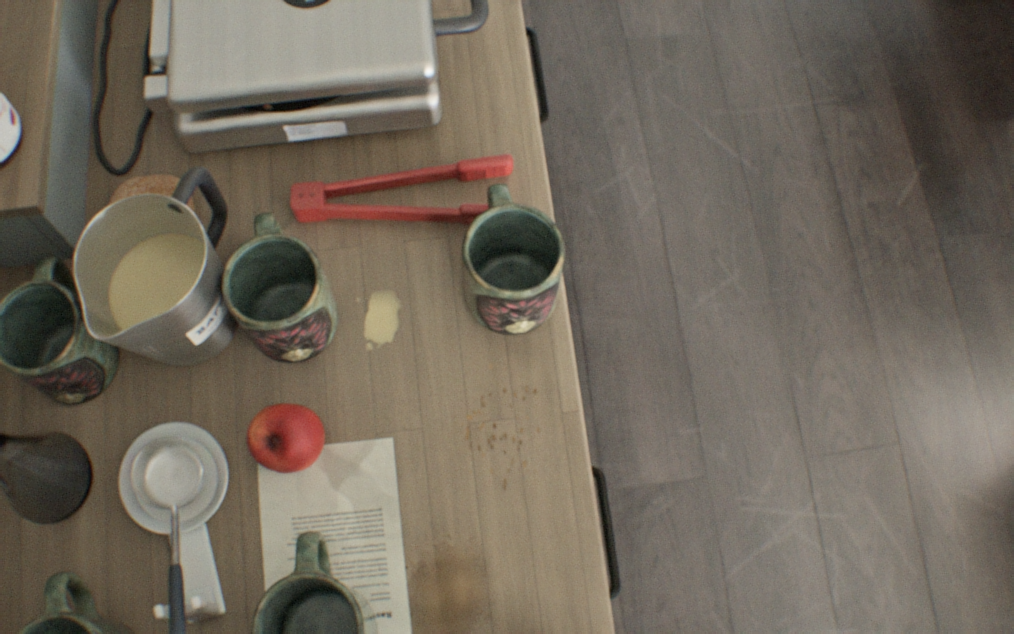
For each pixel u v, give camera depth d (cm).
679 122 205.9
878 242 197.7
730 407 185.7
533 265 96.1
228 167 100.3
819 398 186.6
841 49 213.2
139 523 86.7
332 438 91.2
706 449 183.0
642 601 173.6
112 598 85.8
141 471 88.1
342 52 90.8
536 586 87.1
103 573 86.5
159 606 77.2
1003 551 177.0
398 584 86.9
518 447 91.3
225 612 85.7
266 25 91.8
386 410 92.2
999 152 205.6
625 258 195.4
